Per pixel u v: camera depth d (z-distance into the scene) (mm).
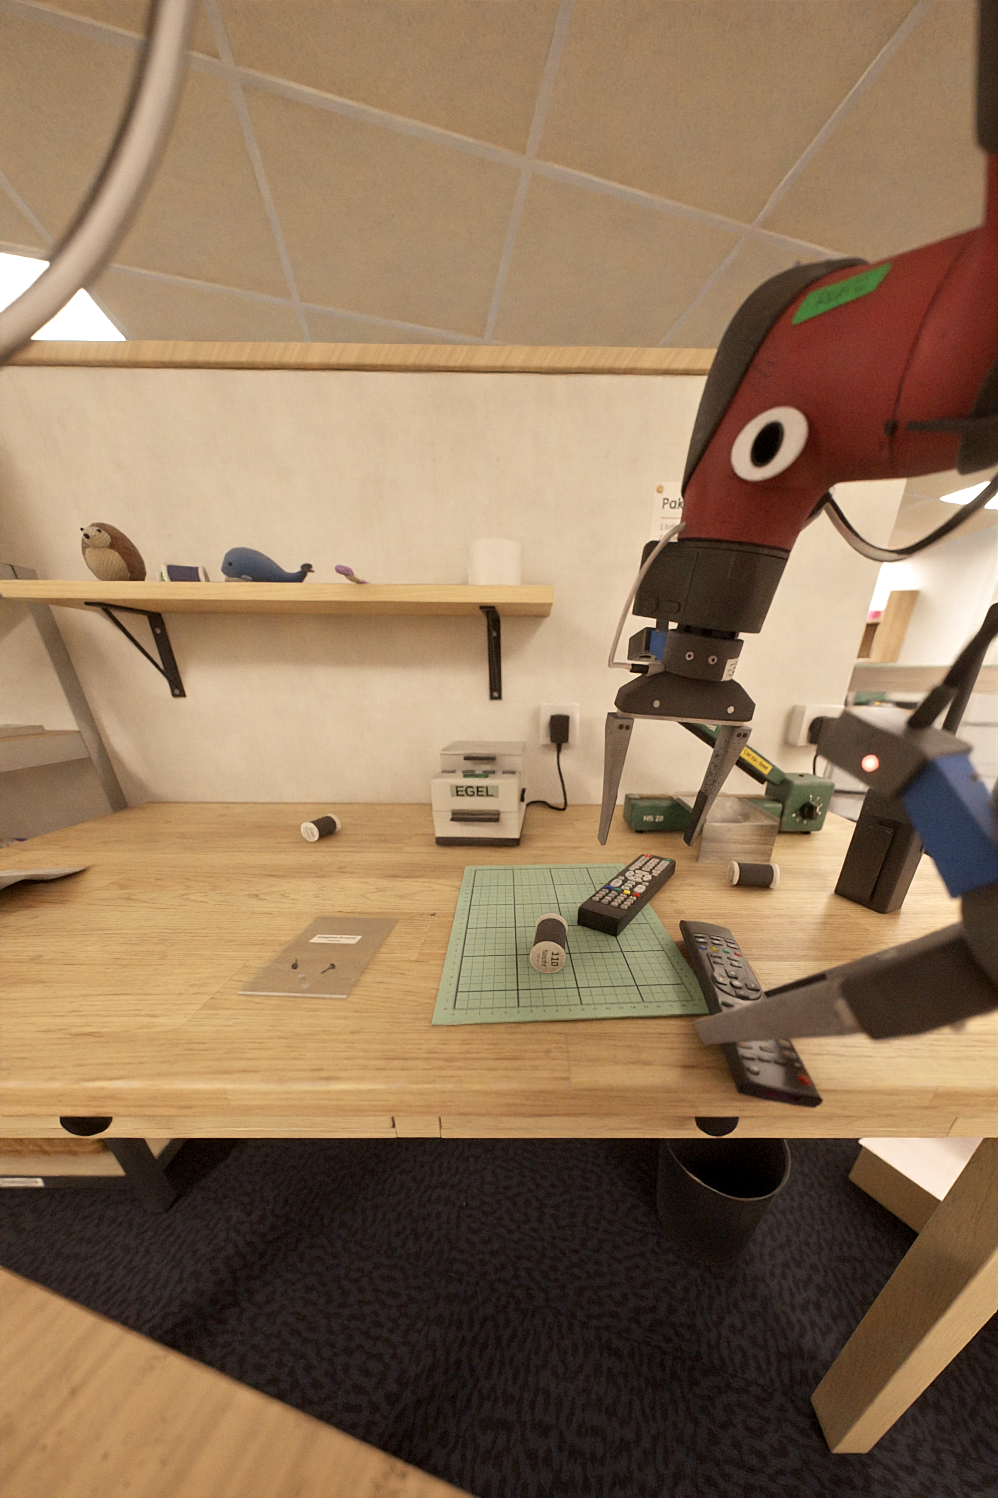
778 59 857
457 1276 905
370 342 1588
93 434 667
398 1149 1148
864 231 1182
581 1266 922
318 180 1072
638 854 646
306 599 631
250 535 720
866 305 212
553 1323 840
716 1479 678
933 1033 321
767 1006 240
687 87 899
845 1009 184
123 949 411
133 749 862
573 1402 749
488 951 408
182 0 98
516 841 659
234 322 1504
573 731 812
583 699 828
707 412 274
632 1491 667
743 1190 1014
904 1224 999
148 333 1555
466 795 631
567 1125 384
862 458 241
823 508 304
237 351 621
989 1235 460
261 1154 1134
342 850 651
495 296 1386
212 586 624
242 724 843
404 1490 168
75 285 111
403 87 902
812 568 743
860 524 718
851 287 217
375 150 1010
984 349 181
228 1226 984
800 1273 914
